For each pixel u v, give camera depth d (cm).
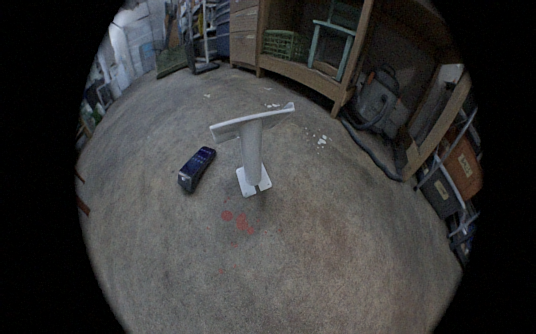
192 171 31.5
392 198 41.7
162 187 29.8
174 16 98.7
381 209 37.6
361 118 71.4
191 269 20.0
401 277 20.7
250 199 34.4
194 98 68.9
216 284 19.9
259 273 23.5
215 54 159.9
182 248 22.1
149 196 26.4
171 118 53.0
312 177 42.4
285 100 77.3
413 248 26.4
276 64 82.7
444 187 30.0
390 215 36.1
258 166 31.8
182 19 173.9
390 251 27.2
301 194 37.8
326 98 93.2
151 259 16.8
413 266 21.8
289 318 17.8
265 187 37.0
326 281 23.4
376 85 53.7
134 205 22.2
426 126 48.9
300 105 76.2
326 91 67.9
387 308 15.7
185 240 23.6
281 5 68.9
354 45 41.8
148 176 30.2
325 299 20.6
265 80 100.5
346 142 59.9
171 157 37.6
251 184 36.0
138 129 44.3
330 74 71.1
